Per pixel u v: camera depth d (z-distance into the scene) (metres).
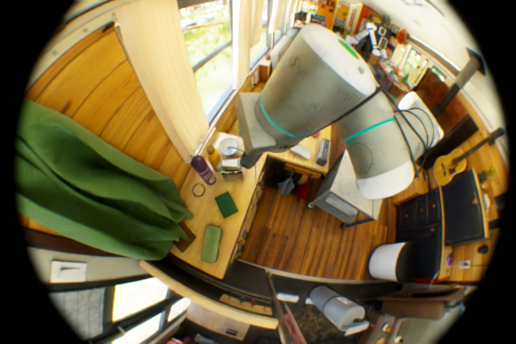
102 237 0.136
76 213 0.110
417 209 0.927
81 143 0.125
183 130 0.508
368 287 0.944
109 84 0.178
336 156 1.641
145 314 0.353
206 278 0.535
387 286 0.894
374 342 0.333
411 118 0.157
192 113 0.498
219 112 0.830
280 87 0.144
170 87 0.349
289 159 0.927
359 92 0.102
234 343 0.716
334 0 1.717
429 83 0.703
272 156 0.950
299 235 1.269
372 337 0.364
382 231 1.221
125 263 0.301
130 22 0.108
